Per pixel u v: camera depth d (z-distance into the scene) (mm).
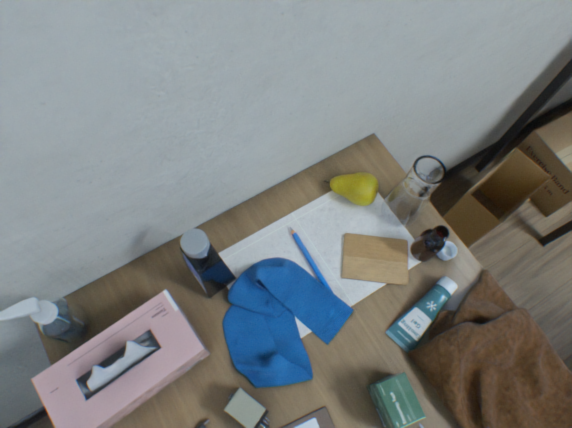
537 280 1599
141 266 805
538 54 1119
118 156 543
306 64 600
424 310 766
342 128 838
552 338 1518
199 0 418
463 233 1549
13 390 1046
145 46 428
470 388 732
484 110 1275
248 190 837
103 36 394
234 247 824
